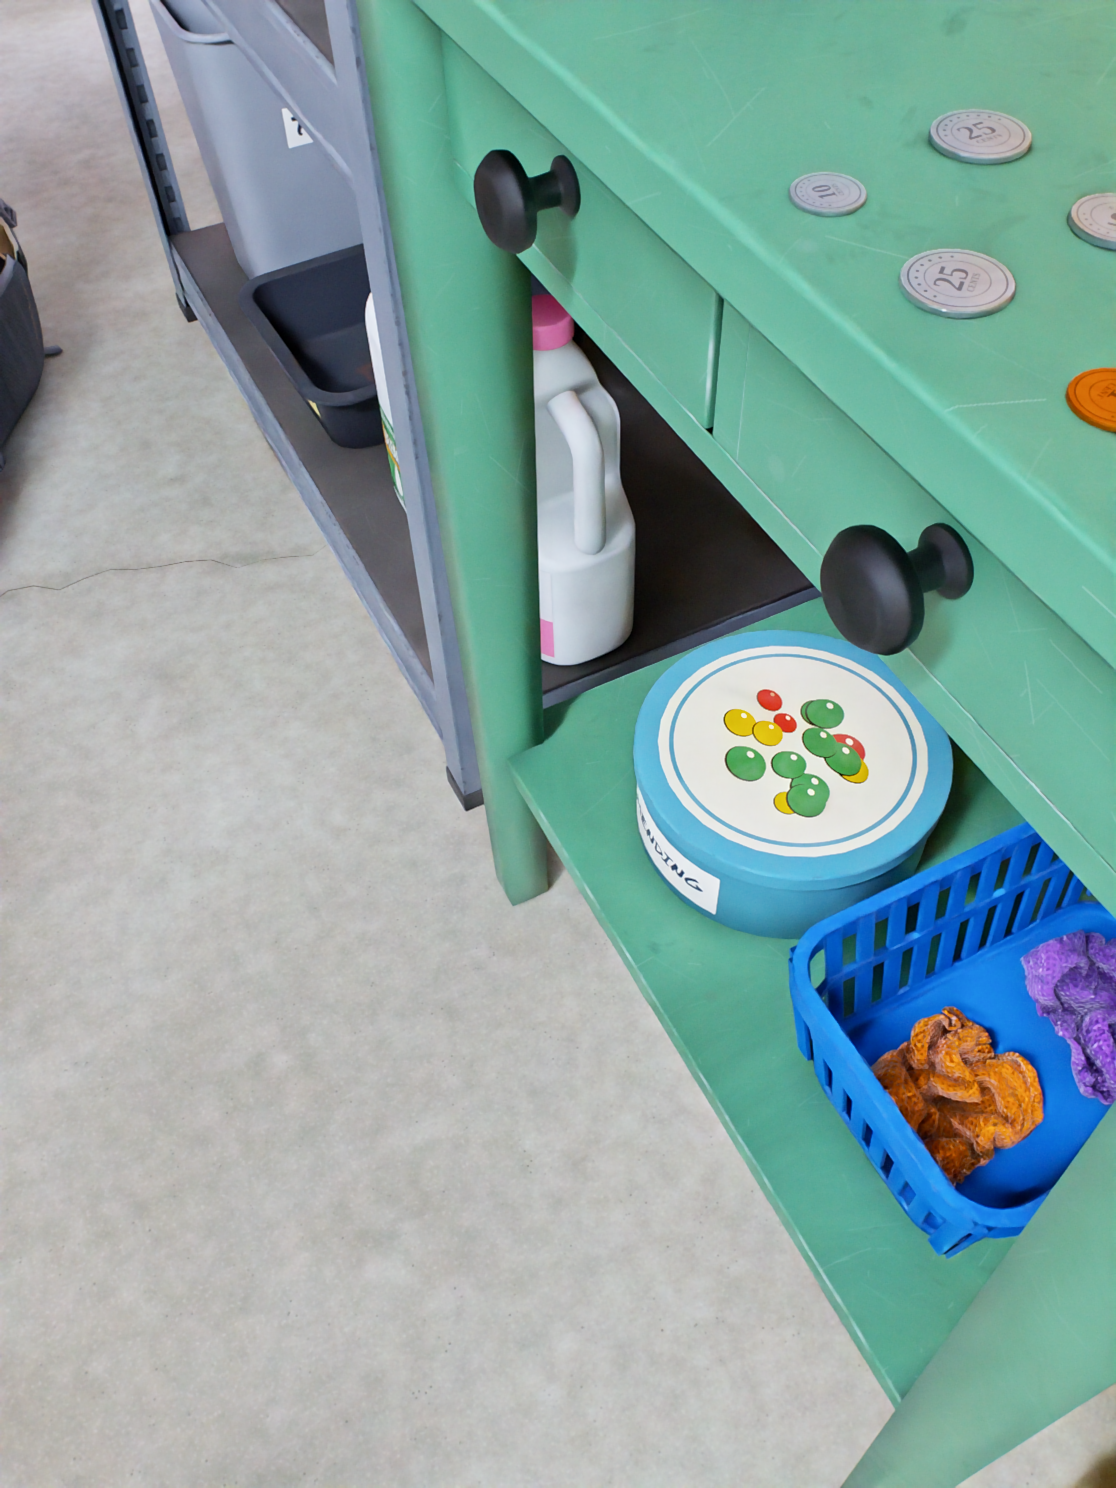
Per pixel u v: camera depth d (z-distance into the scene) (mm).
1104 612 228
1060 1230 386
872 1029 756
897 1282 671
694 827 758
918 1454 610
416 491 836
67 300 1614
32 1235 894
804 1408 815
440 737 1108
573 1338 844
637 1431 809
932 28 350
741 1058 751
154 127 1431
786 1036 759
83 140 1872
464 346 624
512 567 754
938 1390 547
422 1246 883
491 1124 936
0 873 1082
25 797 1131
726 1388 823
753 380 386
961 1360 507
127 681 1213
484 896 1056
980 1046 732
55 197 1773
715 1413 815
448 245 580
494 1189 906
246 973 1018
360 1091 954
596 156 340
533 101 362
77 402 1483
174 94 1955
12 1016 999
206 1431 815
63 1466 805
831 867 739
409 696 1193
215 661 1226
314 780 1135
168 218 1503
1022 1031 753
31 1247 889
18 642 1248
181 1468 803
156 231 1711
